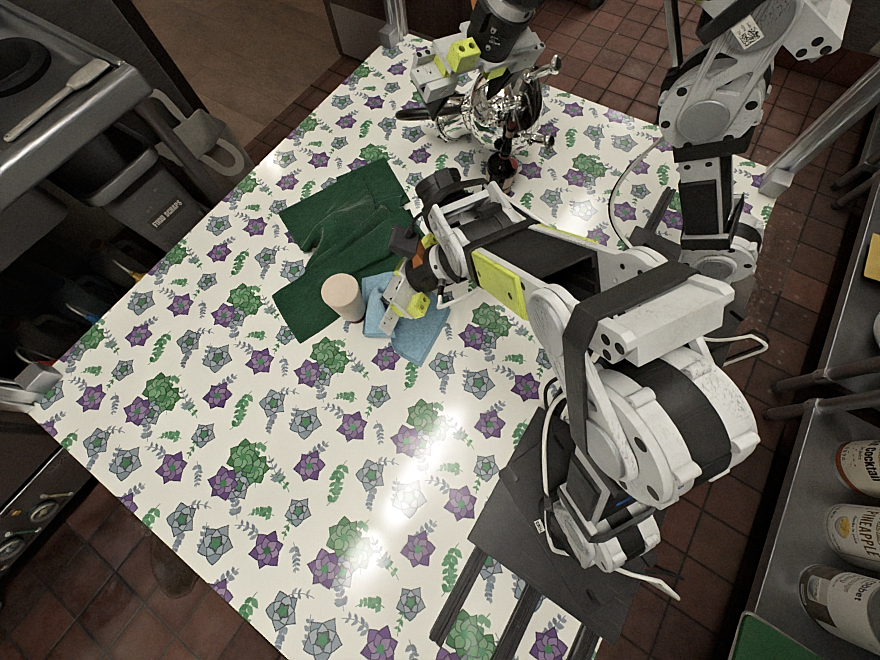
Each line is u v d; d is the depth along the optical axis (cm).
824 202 163.9
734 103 33.0
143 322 70.1
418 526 55.4
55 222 83.2
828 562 96.9
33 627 117.7
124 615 117.9
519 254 29.3
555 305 20.8
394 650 50.0
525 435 57.0
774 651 88.9
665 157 79.4
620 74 199.6
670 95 35.6
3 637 117.1
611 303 18.9
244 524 56.5
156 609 118.1
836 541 96.2
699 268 50.8
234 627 115.5
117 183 88.7
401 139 84.6
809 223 160.3
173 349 67.8
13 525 109.3
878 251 125.7
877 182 141.6
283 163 83.5
